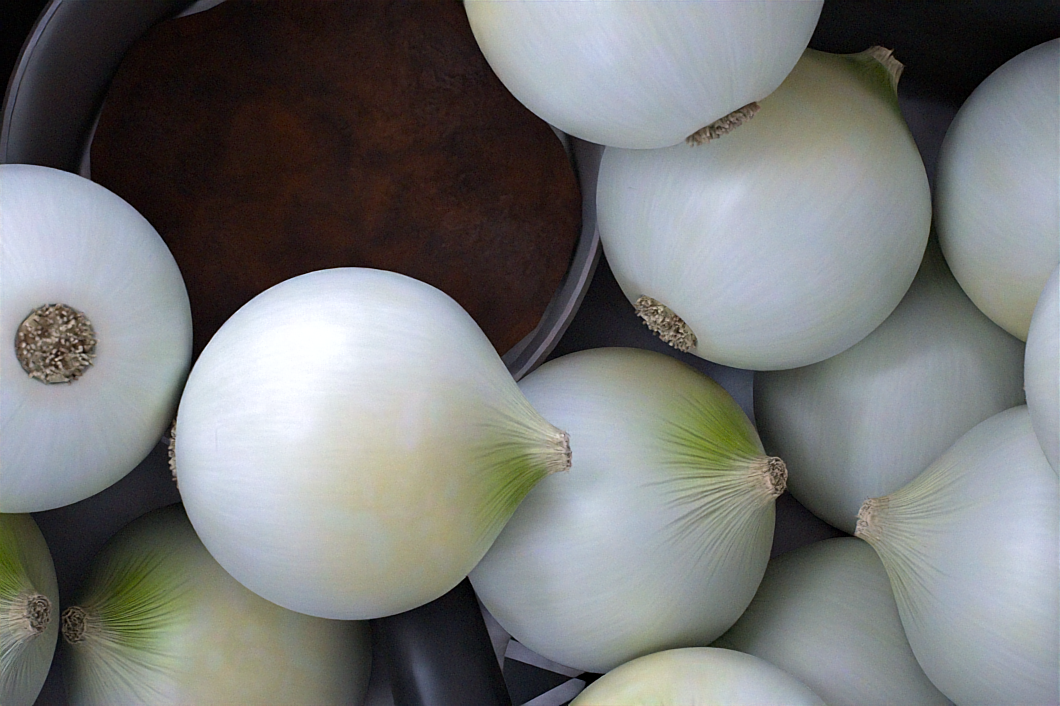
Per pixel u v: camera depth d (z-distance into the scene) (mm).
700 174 595
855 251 598
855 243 598
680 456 613
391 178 728
